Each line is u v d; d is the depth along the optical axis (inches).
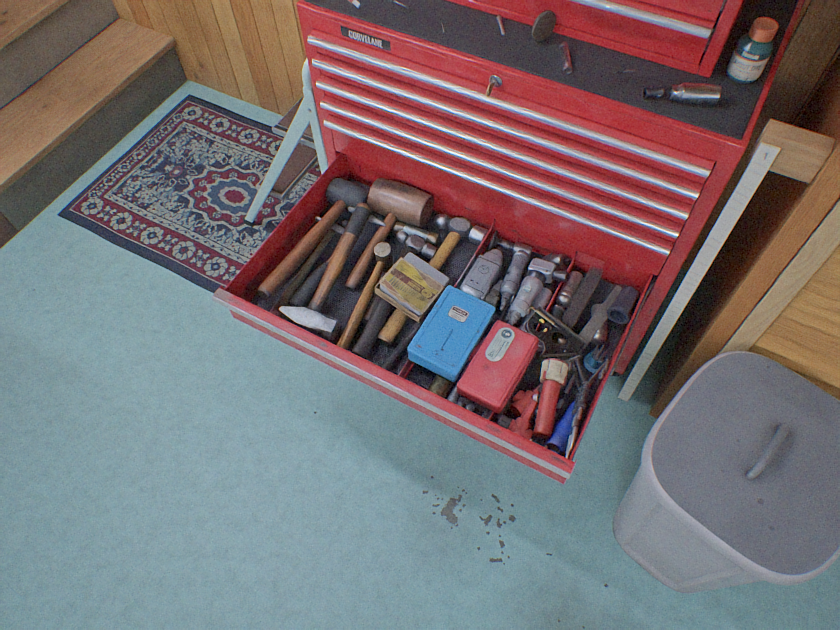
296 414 69.71
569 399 50.24
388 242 59.07
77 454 68.00
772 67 42.67
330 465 66.56
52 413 70.62
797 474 44.94
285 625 58.65
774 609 58.18
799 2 46.37
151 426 69.46
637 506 51.91
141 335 75.64
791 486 44.51
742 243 56.57
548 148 45.43
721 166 40.64
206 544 62.68
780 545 42.51
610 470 65.42
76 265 81.46
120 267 81.09
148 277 80.12
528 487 64.74
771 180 56.41
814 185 38.47
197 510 64.48
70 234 84.22
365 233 59.71
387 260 55.49
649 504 48.97
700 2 38.63
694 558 49.85
